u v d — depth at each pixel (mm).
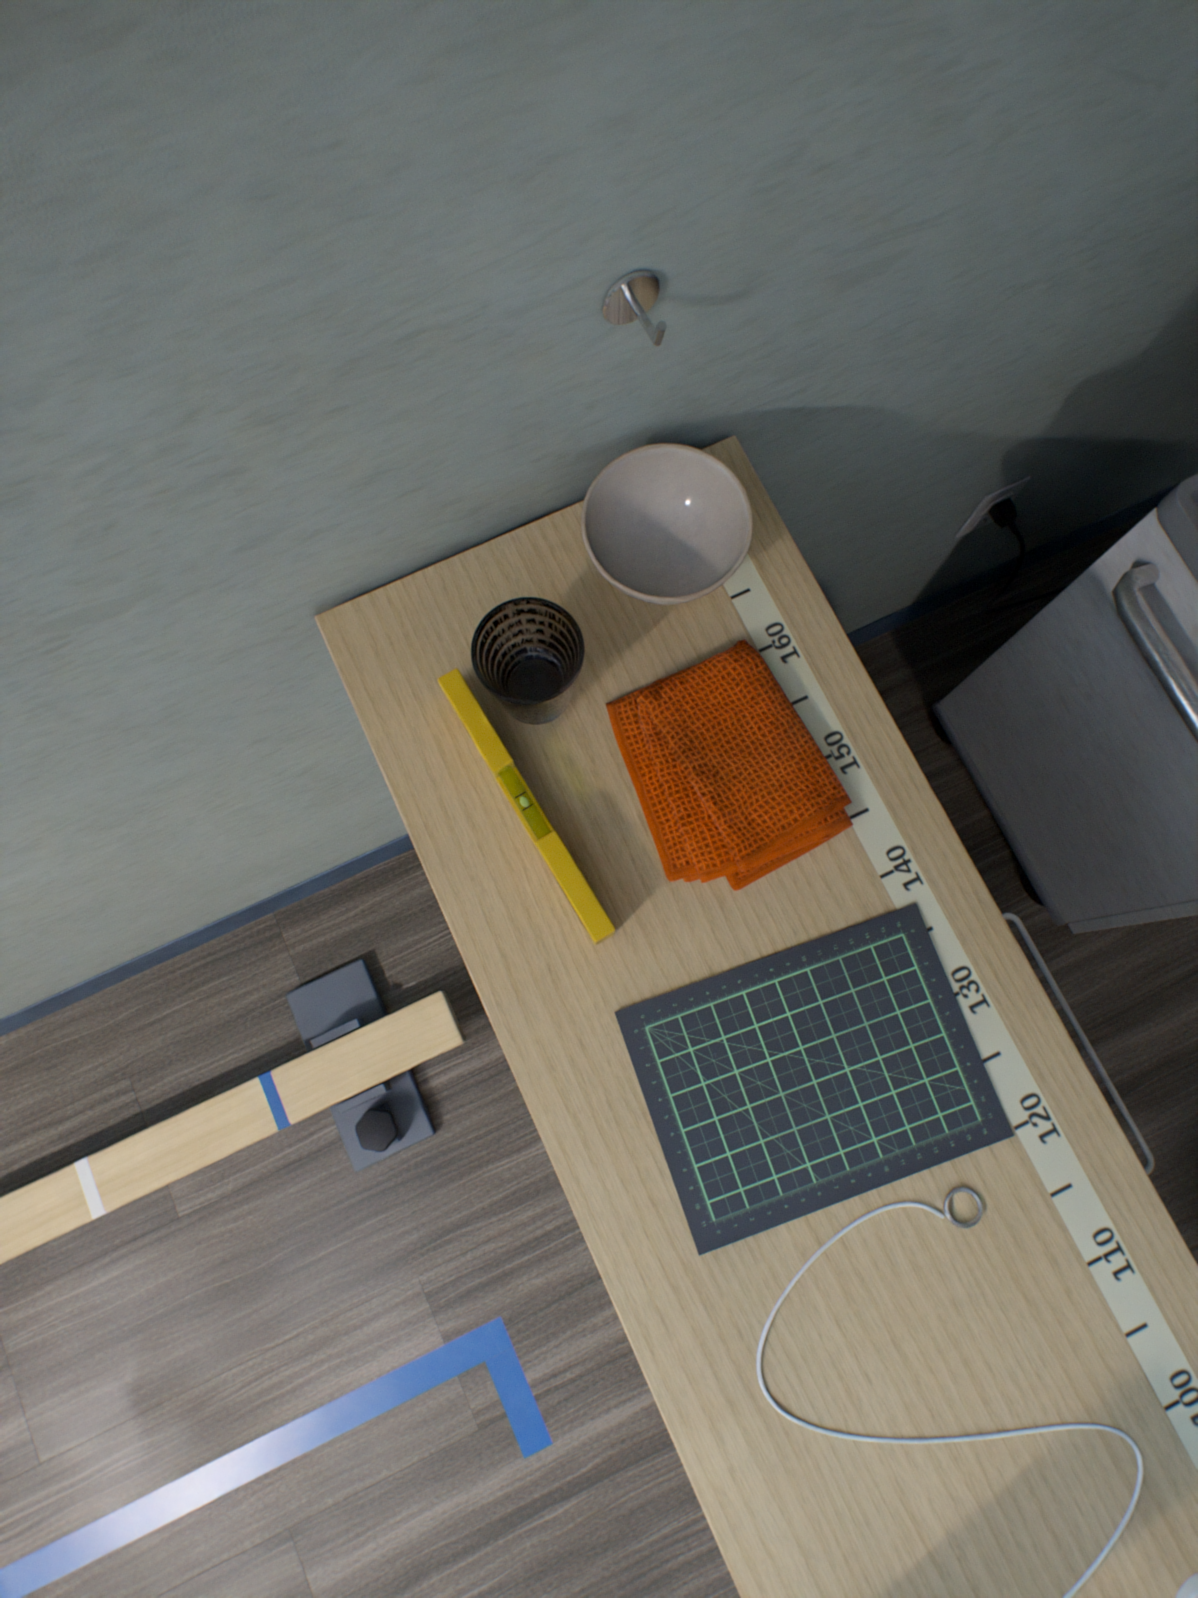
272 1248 1526
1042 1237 668
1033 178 672
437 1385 1484
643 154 501
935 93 554
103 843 1036
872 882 720
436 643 762
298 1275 1518
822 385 809
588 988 705
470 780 738
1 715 719
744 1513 634
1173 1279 662
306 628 802
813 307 698
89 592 631
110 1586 1430
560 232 525
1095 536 1770
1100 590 1085
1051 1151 679
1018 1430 642
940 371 882
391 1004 1605
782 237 611
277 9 362
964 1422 644
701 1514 1446
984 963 707
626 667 757
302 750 1042
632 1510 1447
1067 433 1193
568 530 781
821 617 765
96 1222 1536
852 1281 663
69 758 827
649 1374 651
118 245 420
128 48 352
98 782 895
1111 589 1067
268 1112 1469
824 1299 660
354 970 1587
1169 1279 662
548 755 742
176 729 866
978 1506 634
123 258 426
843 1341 655
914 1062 690
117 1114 1570
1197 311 1019
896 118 558
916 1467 639
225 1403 1480
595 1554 1435
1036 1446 641
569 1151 681
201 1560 1436
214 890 1379
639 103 471
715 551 753
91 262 421
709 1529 1441
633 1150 681
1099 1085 1572
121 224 412
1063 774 1318
